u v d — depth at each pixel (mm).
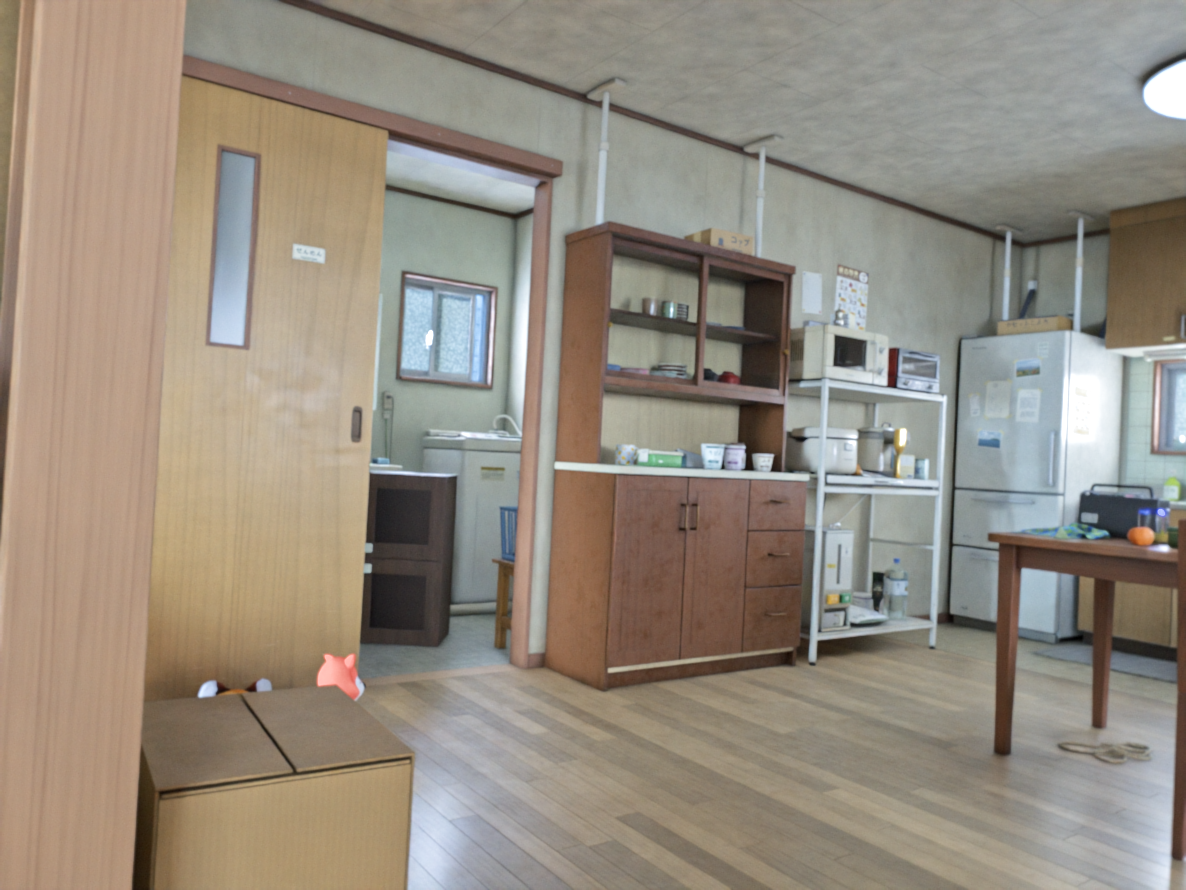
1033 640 4835
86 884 720
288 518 3004
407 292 5330
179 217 2797
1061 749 2883
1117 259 4870
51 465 702
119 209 727
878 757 2706
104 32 719
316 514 3058
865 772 2565
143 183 737
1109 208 4873
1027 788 2501
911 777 2542
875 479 4155
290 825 940
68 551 709
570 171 3696
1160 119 3662
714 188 4161
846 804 2310
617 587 3308
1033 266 5640
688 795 2317
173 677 2804
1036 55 3167
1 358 1438
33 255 693
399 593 3923
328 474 3080
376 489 3924
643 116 3888
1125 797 2469
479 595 4805
